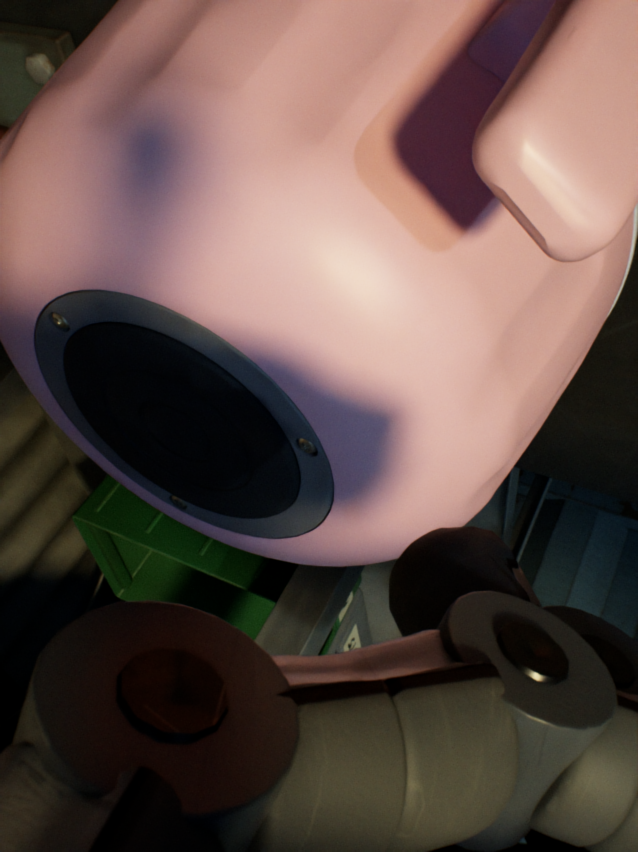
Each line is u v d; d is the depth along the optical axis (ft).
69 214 0.617
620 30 0.475
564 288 0.702
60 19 1.373
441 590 0.339
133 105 0.590
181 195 0.572
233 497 0.782
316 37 0.612
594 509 5.833
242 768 0.165
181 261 0.587
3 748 3.596
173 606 0.197
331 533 0.757
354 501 0.700
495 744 0.210
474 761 0.205
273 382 0.627
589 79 0.447
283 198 0.560
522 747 0.219
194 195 0.569
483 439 0.660
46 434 3.317
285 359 0.604
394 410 0.617
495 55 0.641
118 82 0.615
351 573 1.992
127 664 0.176
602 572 5.596
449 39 0.633
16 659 3.545
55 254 0.643
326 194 0.561
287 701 0.185
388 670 0.217
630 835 0.228
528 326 0.666
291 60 0.598
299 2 0.622
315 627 1.860
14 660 3.538
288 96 0.586
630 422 1.436
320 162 0.563
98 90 0.616
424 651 0.229
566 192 0.431
